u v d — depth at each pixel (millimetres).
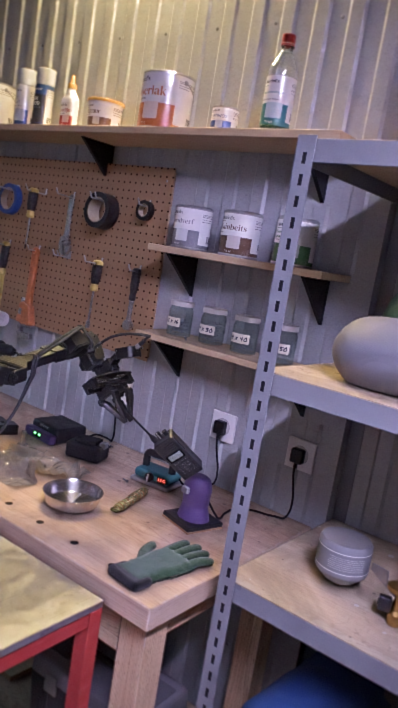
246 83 1784
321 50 1643
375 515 1594
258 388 1204
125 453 2045
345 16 1606
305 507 1717
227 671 1891
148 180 1995
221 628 1275
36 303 2349
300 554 1423
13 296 2431
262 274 1779
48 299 2307
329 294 1658
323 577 1334
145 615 1209
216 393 1889
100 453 1904
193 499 1569
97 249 2144
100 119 1943
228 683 1762
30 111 2212
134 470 1908
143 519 1583
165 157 1980
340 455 1615
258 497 1811
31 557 1380
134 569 1292
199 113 1895
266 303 1767
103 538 1450
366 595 1288
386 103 1547
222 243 1695
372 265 1585
